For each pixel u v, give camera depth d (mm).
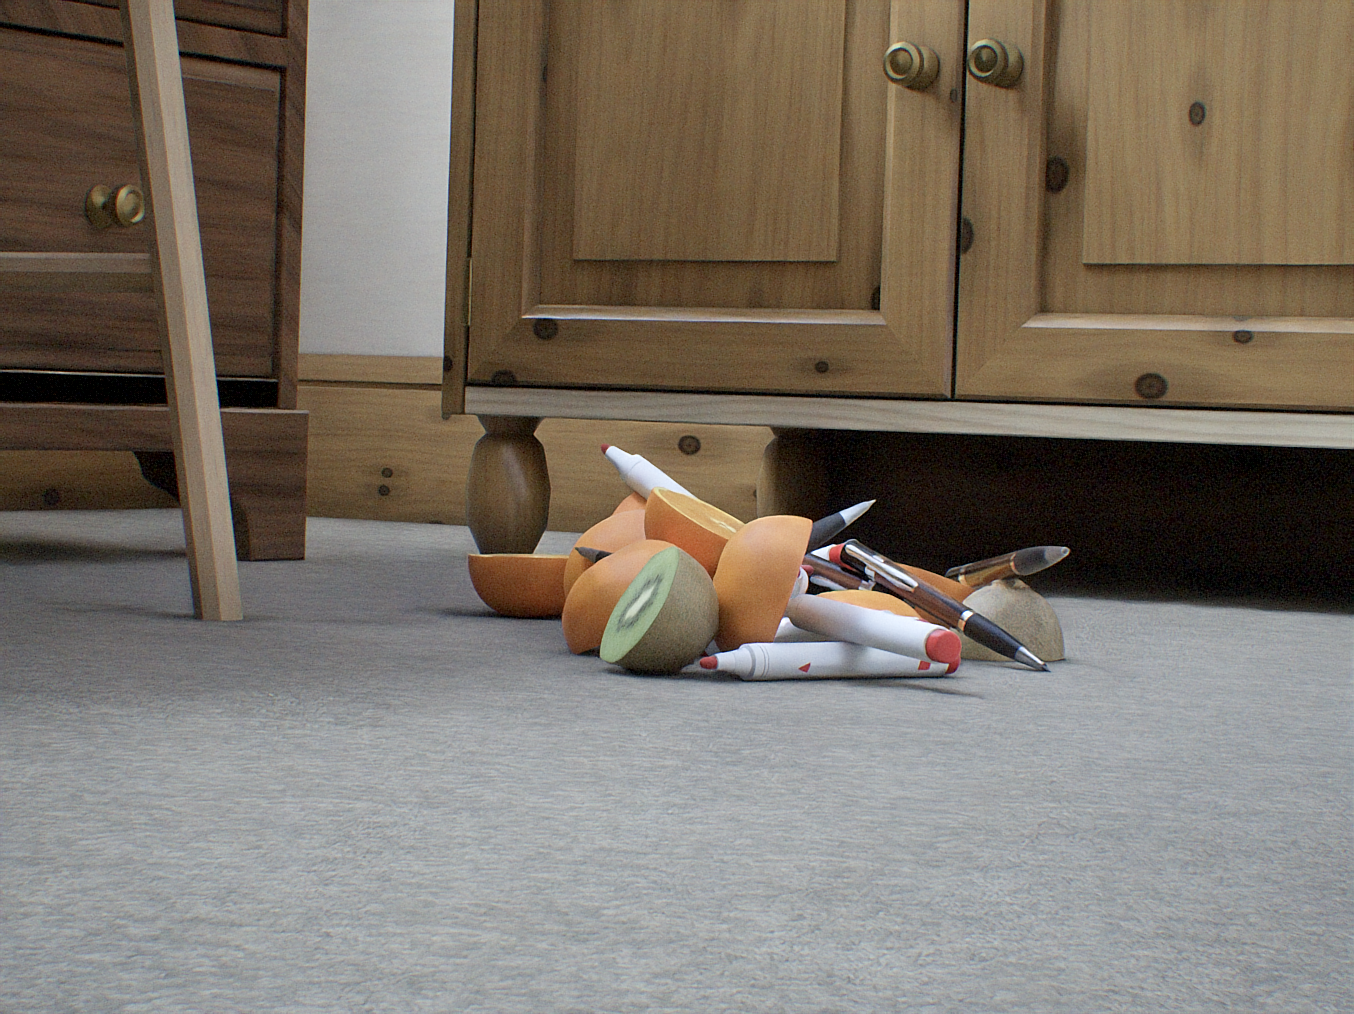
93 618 1636
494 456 2313
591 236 2254
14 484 2886
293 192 2225
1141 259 2037
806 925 754
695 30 2208
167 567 2100
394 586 1980
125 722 1148
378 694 1283
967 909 786
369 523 2872
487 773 1031
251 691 1278
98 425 2068
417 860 837
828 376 2154
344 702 1246
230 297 2173
